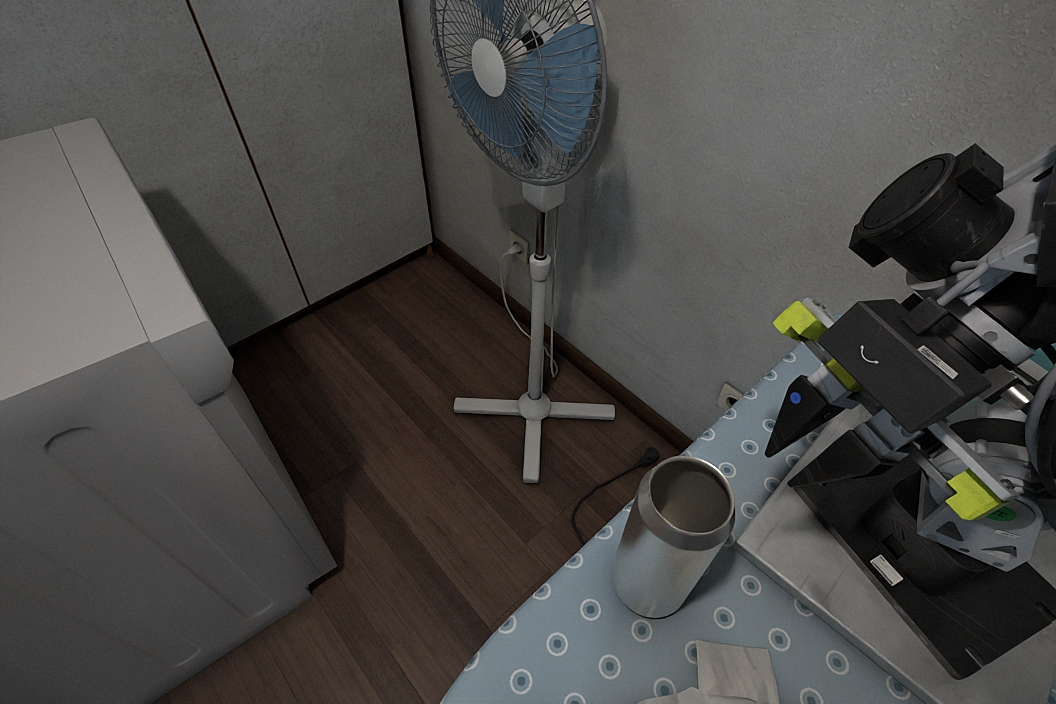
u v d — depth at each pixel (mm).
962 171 298
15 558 779
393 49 1546
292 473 1547
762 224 1049
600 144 1250
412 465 1566
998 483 318
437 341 1859
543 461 1578
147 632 1052
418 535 1438
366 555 1405
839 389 377
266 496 1009
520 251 1722
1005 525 404
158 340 696
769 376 661
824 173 918
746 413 626
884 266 923
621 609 493
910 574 485
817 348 409
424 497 1505
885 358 298
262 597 1215
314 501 1495
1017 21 669
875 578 490
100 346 686
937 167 314
